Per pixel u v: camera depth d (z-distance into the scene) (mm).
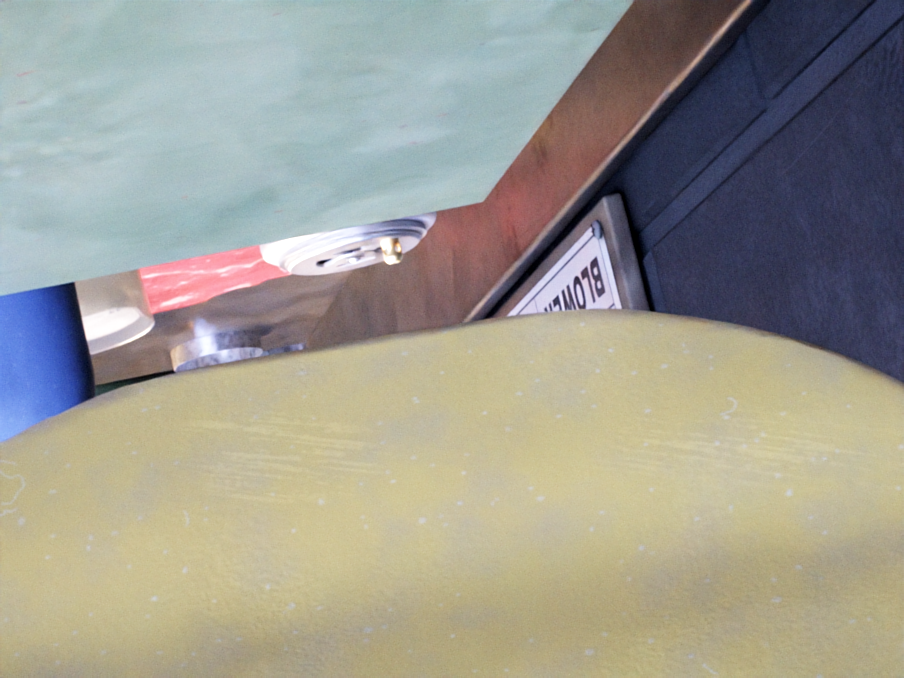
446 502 167
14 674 165
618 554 162
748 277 1075
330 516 168
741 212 1067
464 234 1444
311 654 161
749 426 166
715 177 1106
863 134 926
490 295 1420
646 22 1062
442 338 178
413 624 161
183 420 177
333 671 159
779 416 166
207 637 164
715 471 165
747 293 1080
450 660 158
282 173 697
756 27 1008
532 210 1294
